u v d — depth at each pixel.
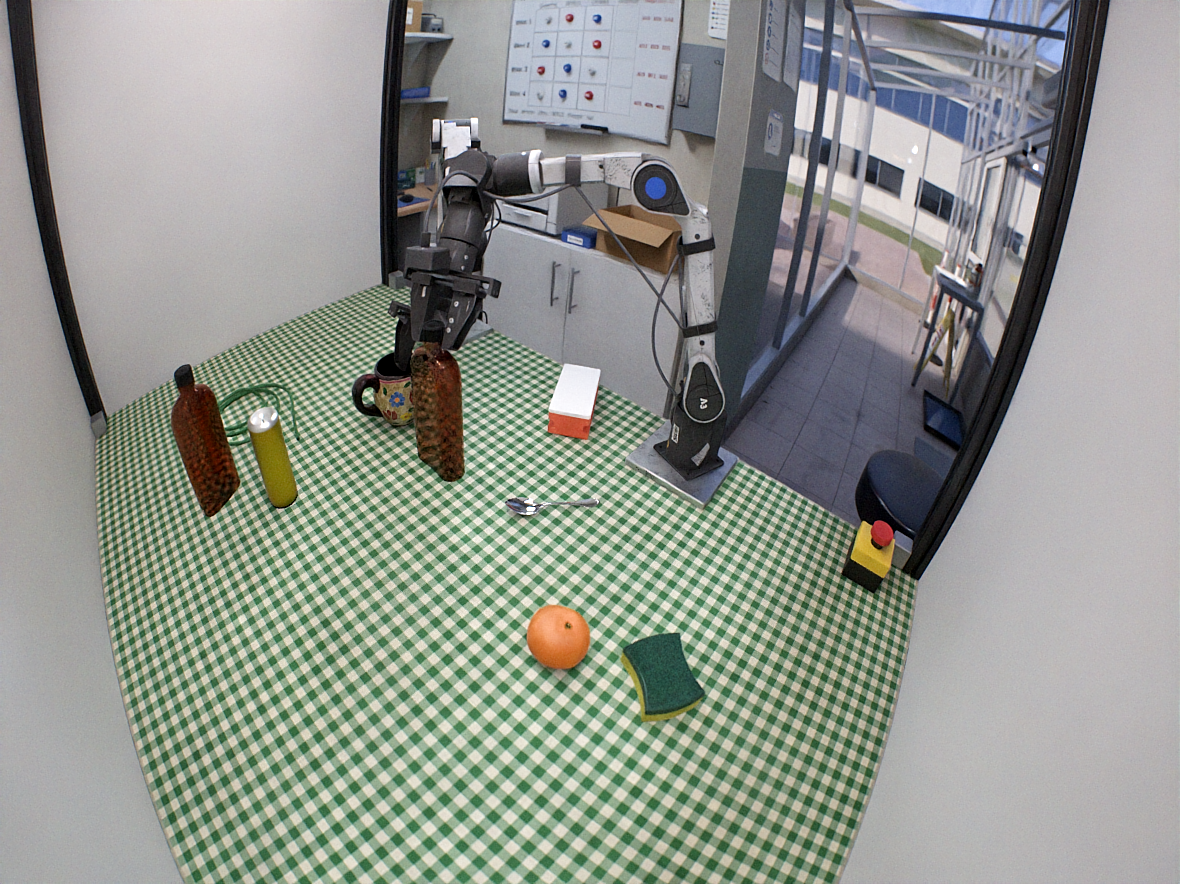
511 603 0.565
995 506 0.395
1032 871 0.090
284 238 1.002
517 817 0.360
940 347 3.982
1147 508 0.119
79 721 0.196
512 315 2.158
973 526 0.451
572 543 0.651
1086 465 0.207
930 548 0.581
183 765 0.293
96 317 0.617
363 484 0.690
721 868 0.316
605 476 0.764
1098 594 0.147
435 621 0.530
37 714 0.142
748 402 2.369
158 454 0.653
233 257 0.898
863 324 3.940
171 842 0.222
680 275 0.626
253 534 0.574
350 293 1.245
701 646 0.534
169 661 0.381
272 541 0.573
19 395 0.283
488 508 0.686
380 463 0.732
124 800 0.197
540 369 1.001
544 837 0.345
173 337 0.824
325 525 0.615
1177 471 0.098
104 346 0.657
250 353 0.965
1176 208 0.105
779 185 1.589
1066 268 0.297
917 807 0.248
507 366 0.998
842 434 2.381
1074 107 0.235
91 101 0.421
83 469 0.501
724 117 1.193
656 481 0.759
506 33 2.043
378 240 1.250
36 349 0.366
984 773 0.186
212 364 0.914
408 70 2.388
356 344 1.025
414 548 0.612
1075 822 0.083
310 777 0.344
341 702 0.422
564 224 1.901
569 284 1.891
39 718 0.142
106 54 0.401
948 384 2.939
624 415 0.900
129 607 0.410
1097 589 0.150
